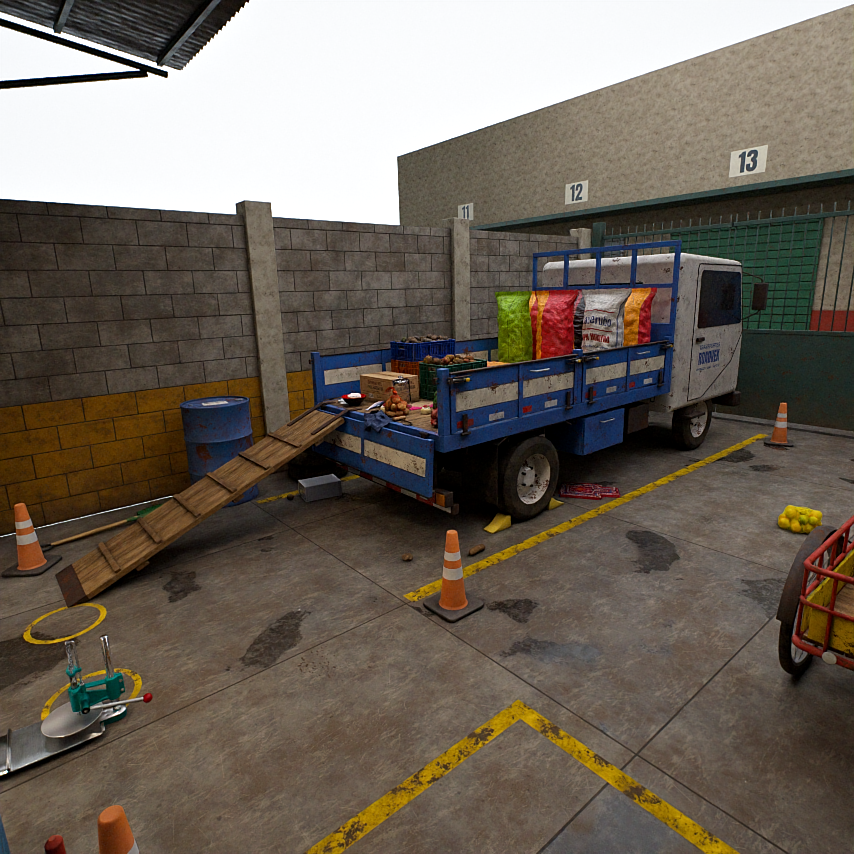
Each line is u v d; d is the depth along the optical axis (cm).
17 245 409.6
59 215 423.1
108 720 237.1
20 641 297.4
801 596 207.0
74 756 221.1
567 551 381.6
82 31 386.4
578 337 559.3
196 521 369.6
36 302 422.5
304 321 567.1
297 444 412.1
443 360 461.6
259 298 527.0
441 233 662.2
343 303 592.7
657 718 232.1
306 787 204.2
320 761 215.4
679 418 586.3
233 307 518.6
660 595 324.2
